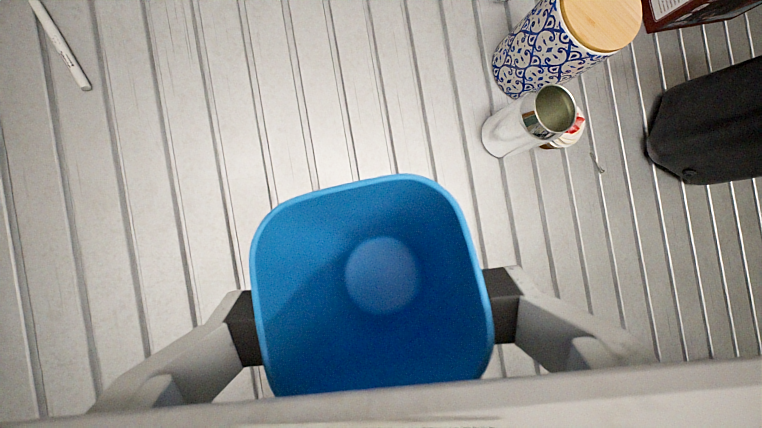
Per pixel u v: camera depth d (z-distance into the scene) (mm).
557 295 468
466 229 86
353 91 414
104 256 349
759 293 542
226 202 388
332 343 123
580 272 472
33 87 343
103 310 347
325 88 407
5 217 333
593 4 329
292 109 397
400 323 154
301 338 105
